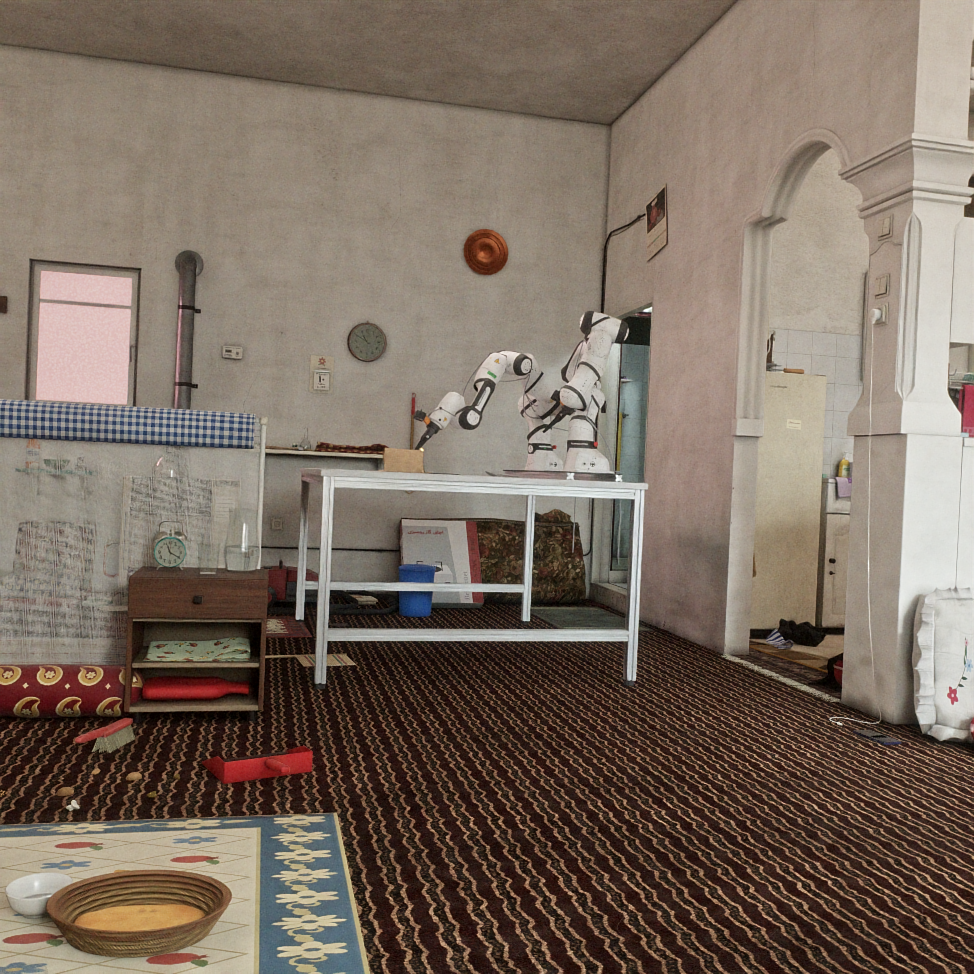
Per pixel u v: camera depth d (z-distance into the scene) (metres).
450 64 5.689
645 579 5.642
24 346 5.750
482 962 1.618
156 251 5.908
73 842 2.042
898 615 3.400
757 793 2.574
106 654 3.718
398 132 6.230
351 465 6.205
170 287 5.931
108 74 5.825
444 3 4.953
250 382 6.051
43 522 3.260
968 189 3.436
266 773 2.521
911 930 1.807
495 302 6.399
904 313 3.454
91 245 5.823
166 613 2.965
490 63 5.650
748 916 1.835
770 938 1.750
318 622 3.551
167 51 5.683
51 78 5.753
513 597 6.099
